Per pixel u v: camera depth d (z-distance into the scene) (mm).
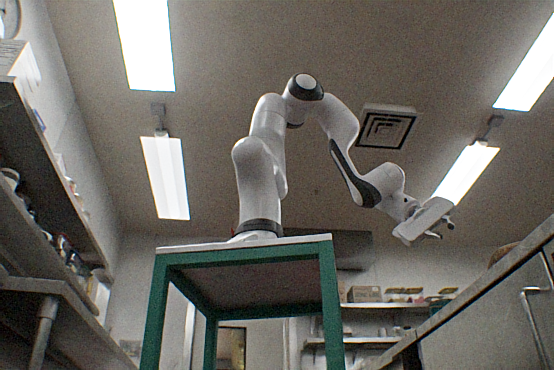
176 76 2828
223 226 4466
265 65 2772
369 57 2726
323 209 4222
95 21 2452
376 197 1262
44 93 2447
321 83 2905
